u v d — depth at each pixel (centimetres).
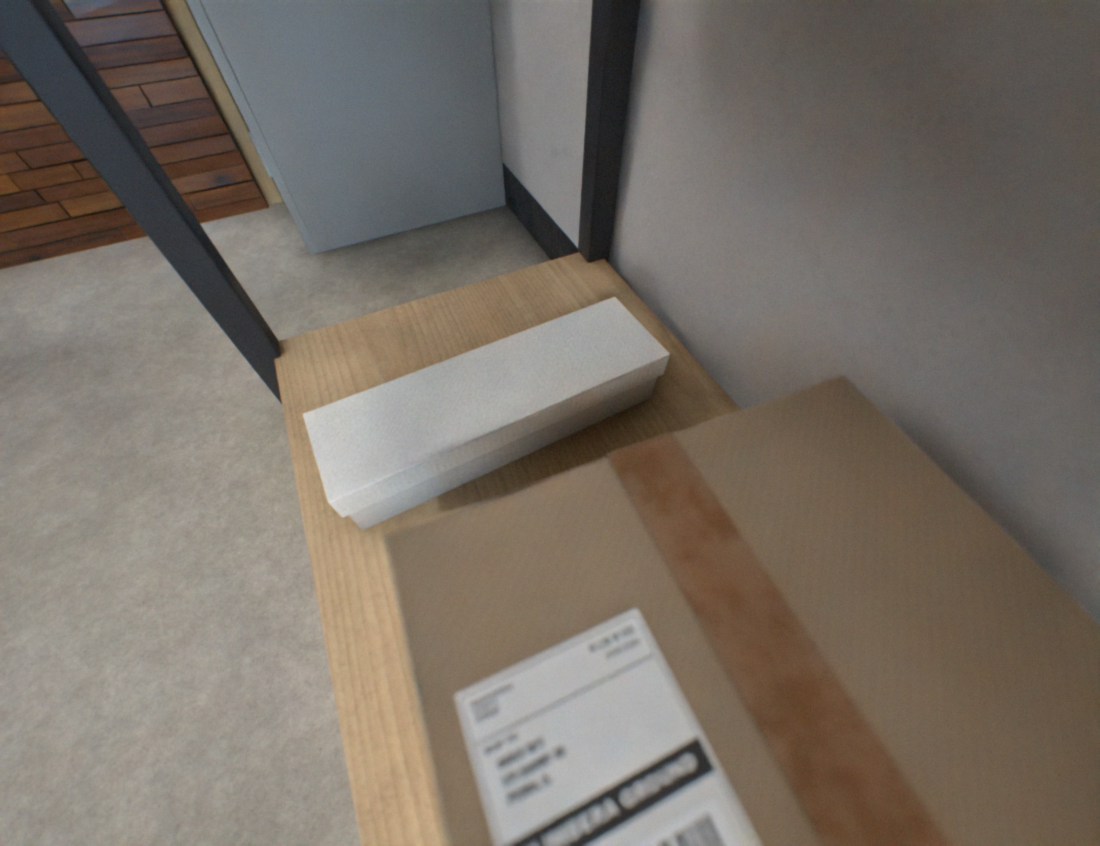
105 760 49.4
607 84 54.0
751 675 22.2
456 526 26.8
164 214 44.8
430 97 89.6
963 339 33.8
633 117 58.6
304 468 52.0
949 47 28.7
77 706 52.3
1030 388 31.2
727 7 41.4
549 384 48.5
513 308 67.7
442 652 22.9
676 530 26.5
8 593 59.7
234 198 89.8
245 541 63.6
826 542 26.2
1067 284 27.7
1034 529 34.0
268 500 67.3
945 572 25.1
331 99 83.1
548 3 66.7
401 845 33.5
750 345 54.2
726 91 44.6
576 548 26.0
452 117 93.9
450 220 110.0
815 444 30.0
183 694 53.0
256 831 46.0
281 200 95.0
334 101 83.5
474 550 26.0
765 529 26.6
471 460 48.0
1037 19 25.1
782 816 19.3
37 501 67.3
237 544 63.4
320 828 46.1
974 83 28.3
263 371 62.7
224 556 62.4
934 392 37.0
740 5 40.2
